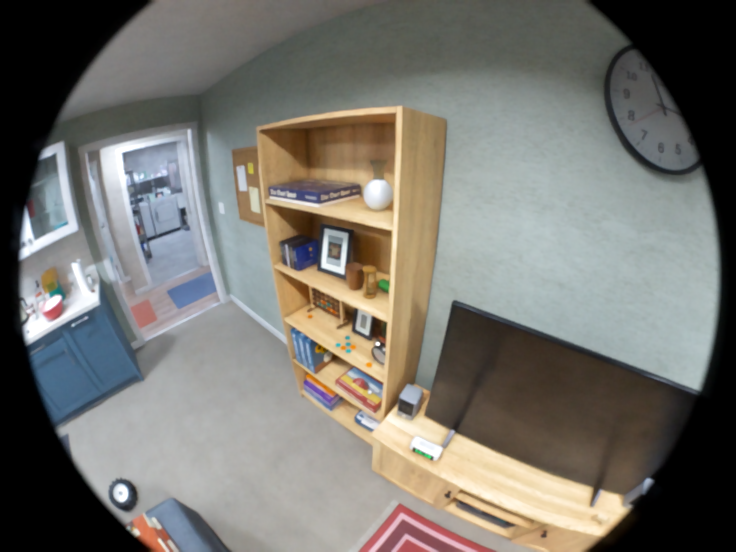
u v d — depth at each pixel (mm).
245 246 2228
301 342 1499
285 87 1244
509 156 765
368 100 996
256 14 740
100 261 1642
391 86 908
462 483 855
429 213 928
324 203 1010
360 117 775
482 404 891
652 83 320
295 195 1053
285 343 2414
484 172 843
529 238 828
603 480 601
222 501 1066
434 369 1350
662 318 556
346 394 1434
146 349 2117
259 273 2229
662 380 419
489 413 884
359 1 733
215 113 1830
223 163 1998
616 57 362
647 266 566
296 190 1037
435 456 936
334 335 1385
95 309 1325
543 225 779
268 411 1732
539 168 717
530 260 852
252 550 832
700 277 415
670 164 397
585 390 607
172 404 1629
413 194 795
